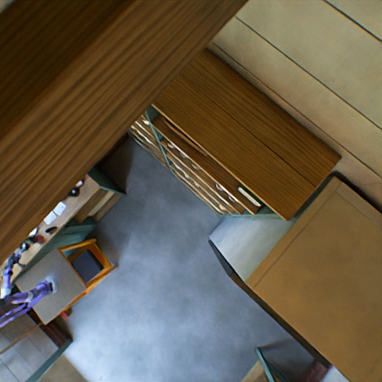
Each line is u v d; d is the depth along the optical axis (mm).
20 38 167
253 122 830
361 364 798
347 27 480
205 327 2579
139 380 2541
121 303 2643
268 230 1048
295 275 840
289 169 805
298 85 697
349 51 514
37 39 167
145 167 2817
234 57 805
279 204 792
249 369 2512
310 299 829
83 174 289
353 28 473
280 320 1000
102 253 2604
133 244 2715
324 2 474
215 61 863
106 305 2646
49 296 1882
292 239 855
